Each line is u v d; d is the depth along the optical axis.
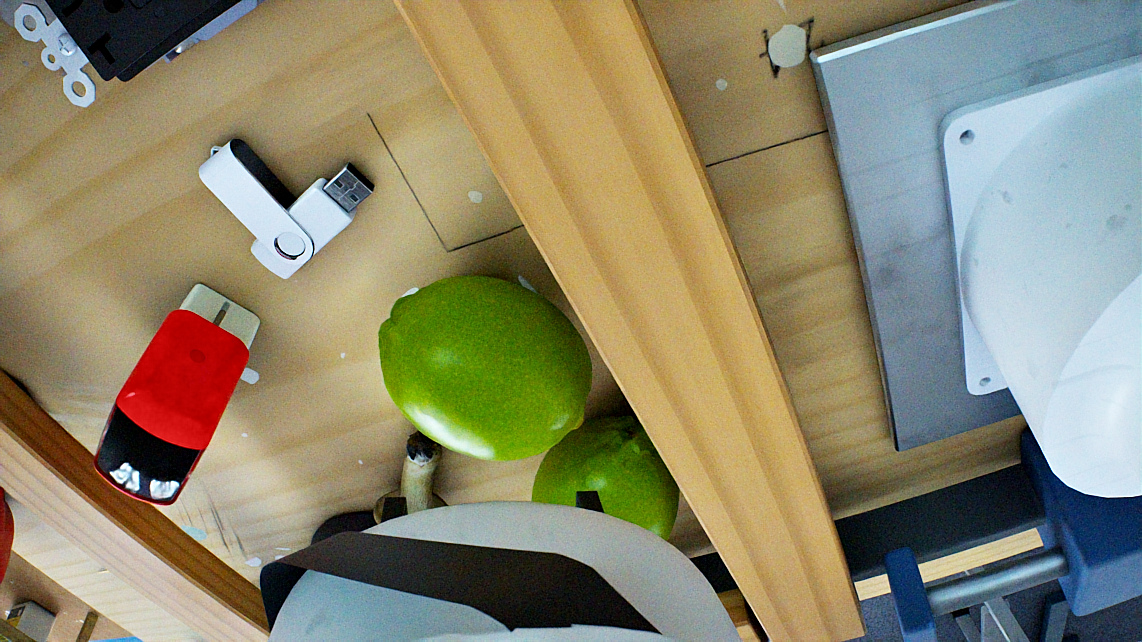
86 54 0.170
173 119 0.217
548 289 0.263
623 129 0.161
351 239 0.249
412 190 0.237
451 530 0.102
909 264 0.243
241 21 0.197
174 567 0.291
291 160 0.228
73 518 0.269
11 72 0.201
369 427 0.311
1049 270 0.182
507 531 0.101
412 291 0.263
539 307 0.232
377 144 0.225
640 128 0.161
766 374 0.209
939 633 2.078
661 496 0.265
